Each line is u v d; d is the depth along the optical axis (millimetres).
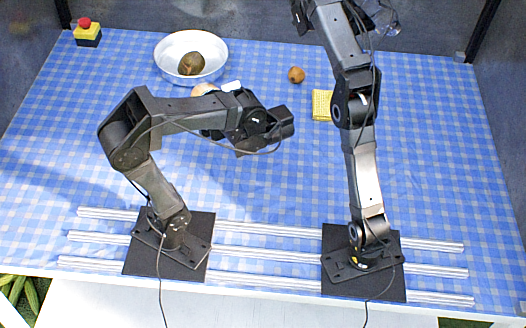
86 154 1386
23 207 1269
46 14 1608
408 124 1504
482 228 1277
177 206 1045
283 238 1238
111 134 860
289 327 1737
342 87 968
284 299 1190
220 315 1756
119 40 1711
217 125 931
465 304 1135
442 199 1331
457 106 1561
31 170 1344
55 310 1746
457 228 1274
